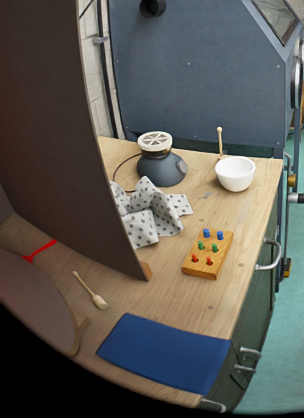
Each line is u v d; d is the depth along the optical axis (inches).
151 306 14.20
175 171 29.26
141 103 42.15
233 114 39.92
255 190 28.64
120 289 15.13
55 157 14.85
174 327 12.62
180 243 21.18
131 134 44.05
